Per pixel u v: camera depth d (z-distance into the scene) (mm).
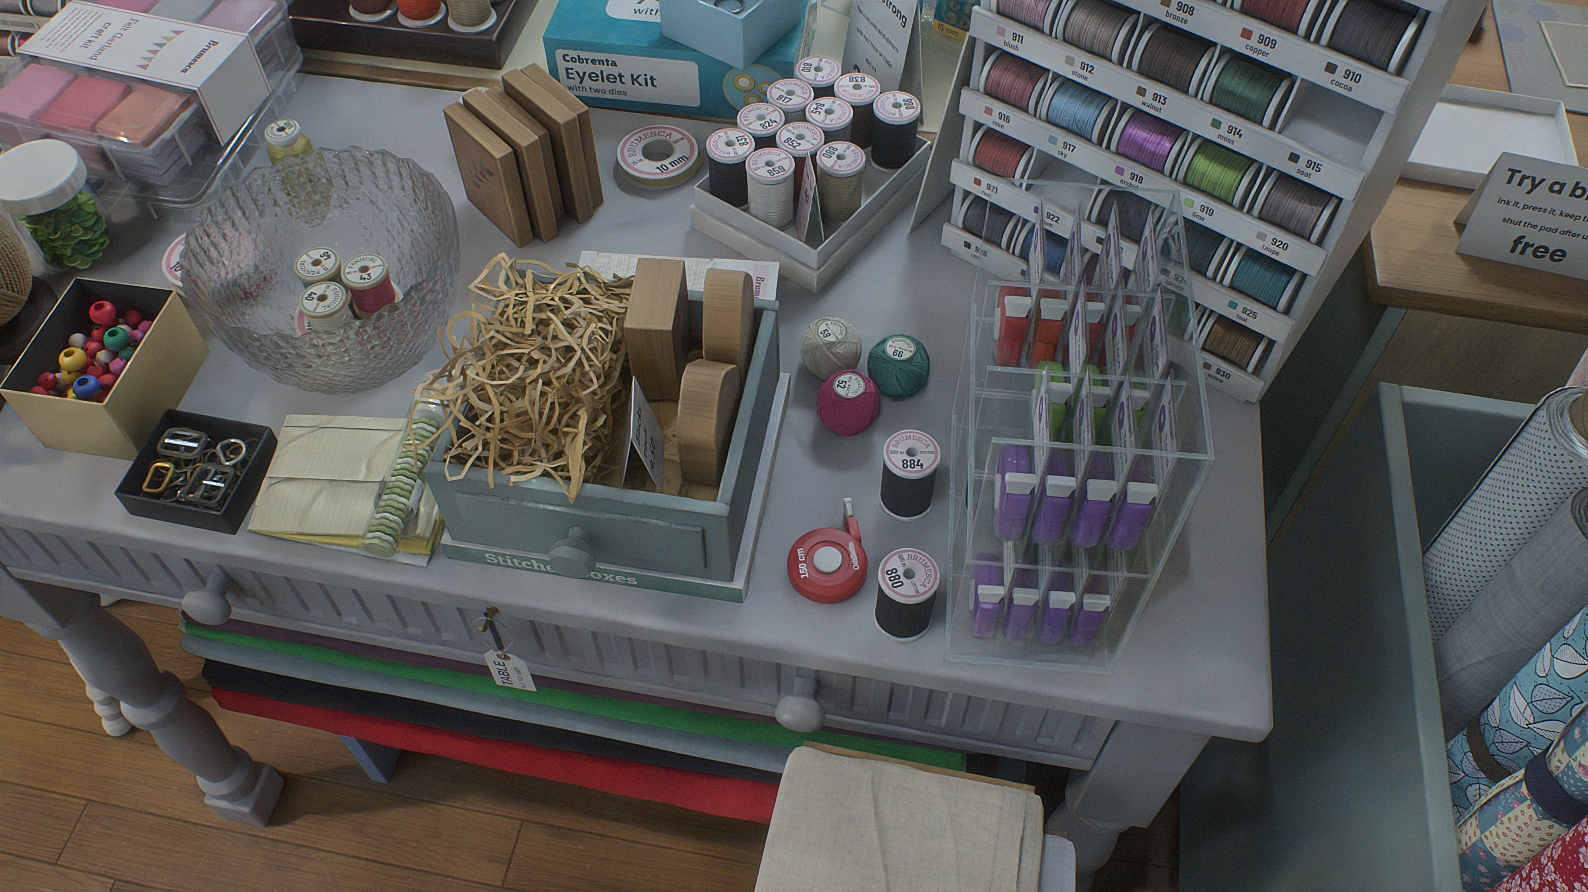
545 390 735
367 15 1109
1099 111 802
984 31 803
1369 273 1068
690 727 1141
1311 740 1021
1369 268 1070
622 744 1181
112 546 893
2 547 938
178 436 860
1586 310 1030
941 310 941
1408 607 870
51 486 839
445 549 798
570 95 940
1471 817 767
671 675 891
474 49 1097
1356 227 847
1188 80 738
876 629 780
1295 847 1018
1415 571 888
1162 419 622
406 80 1105
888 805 812
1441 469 1041
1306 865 985
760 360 784
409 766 1510
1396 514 918
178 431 842
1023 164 869
